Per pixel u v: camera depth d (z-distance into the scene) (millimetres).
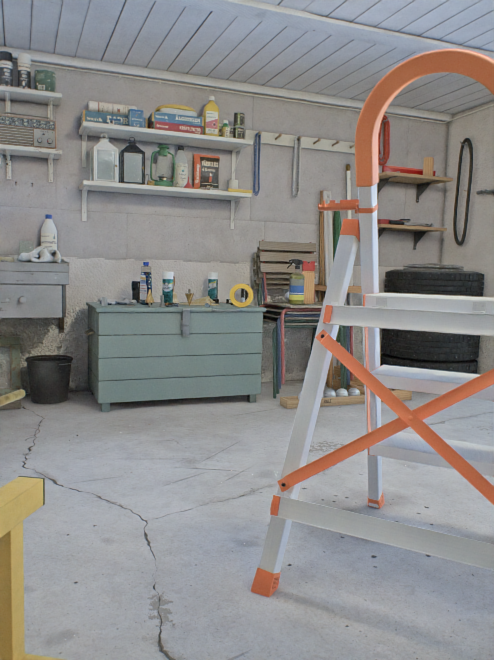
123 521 1726
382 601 1341
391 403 1322
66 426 2720
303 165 3873
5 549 1001
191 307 3124
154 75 3424
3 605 1013
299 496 1951
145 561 1495
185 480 2071
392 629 1237
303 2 2515
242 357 3233
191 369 3131
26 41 3041
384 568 1491
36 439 2507
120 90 3399
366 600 1343
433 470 2245
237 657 1134
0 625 1018
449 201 4269
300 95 3773
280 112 3775
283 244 3693
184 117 3312
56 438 2530
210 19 2712
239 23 2749
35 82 3107
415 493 2006
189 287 3678
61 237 3364
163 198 3556
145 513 1786
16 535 1015
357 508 1865
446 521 1785
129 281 3537
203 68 3383
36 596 1325
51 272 2989
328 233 3885
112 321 2951
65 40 3015
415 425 1286
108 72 3364
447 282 3633
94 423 2784
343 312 1453
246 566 1484
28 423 2755
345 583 1414
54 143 3153
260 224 3806
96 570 1445
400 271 3792
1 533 961
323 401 3253
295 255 3715
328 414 3079
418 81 3509
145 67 3392
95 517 1748
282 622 1251
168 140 3427
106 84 3367
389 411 3180
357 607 1315
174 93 3514
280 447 2484
